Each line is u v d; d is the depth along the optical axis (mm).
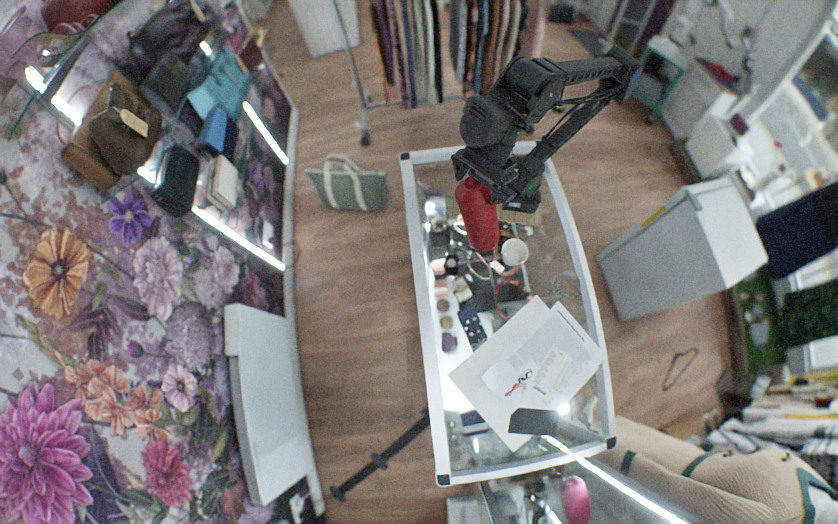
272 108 1741
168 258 776
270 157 1681
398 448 1431
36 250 283
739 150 1121
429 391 679
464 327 954
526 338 692
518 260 740
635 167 1792
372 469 1404
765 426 542
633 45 1727
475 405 659
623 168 1797
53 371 292
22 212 235
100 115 378
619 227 1669
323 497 1371
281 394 1210
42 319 288
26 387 205
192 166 749
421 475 1378
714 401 1228
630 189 1742
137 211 641
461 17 1128
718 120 1207
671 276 1001
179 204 692
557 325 692
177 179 675
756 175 1240
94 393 396
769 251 971
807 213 612
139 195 648
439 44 1316
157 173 643
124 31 423
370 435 1469
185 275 854
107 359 467
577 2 2235
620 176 1779
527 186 616
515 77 335
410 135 2024
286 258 1727
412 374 1549
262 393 1063
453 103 2094
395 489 1364
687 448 489
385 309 1668
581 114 557
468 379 679
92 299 452
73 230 400
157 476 494
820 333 526
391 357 1586
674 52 1247
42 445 195
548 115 1991
